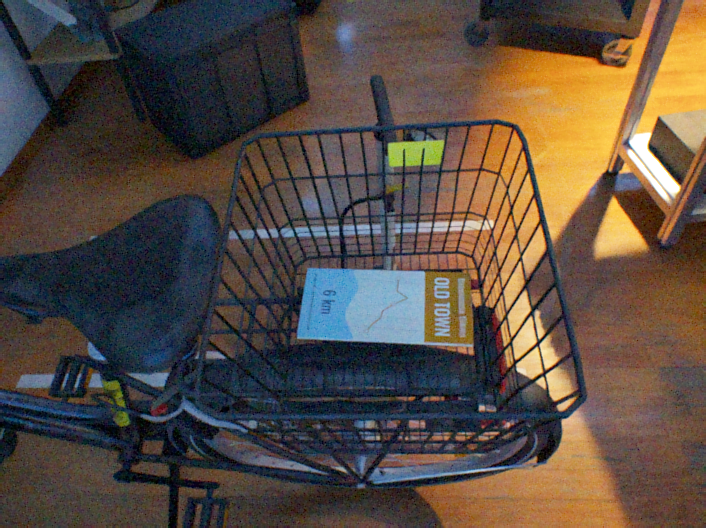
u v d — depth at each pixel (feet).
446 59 8.178
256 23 6.552
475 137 6.774
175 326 1.574
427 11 9.379
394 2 9.764
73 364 3.741
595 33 8.287
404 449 1.853
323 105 7.623
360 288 2.221
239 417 1.314
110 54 7.002
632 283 5.015
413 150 1.930
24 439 4.514
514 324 4.830
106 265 1.729
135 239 1.778
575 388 4.360
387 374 2.217
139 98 8.261
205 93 6.602
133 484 4.164
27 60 7.110
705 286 4.915
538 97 7.247
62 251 1.801
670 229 5.040
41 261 1.768
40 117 7.626
